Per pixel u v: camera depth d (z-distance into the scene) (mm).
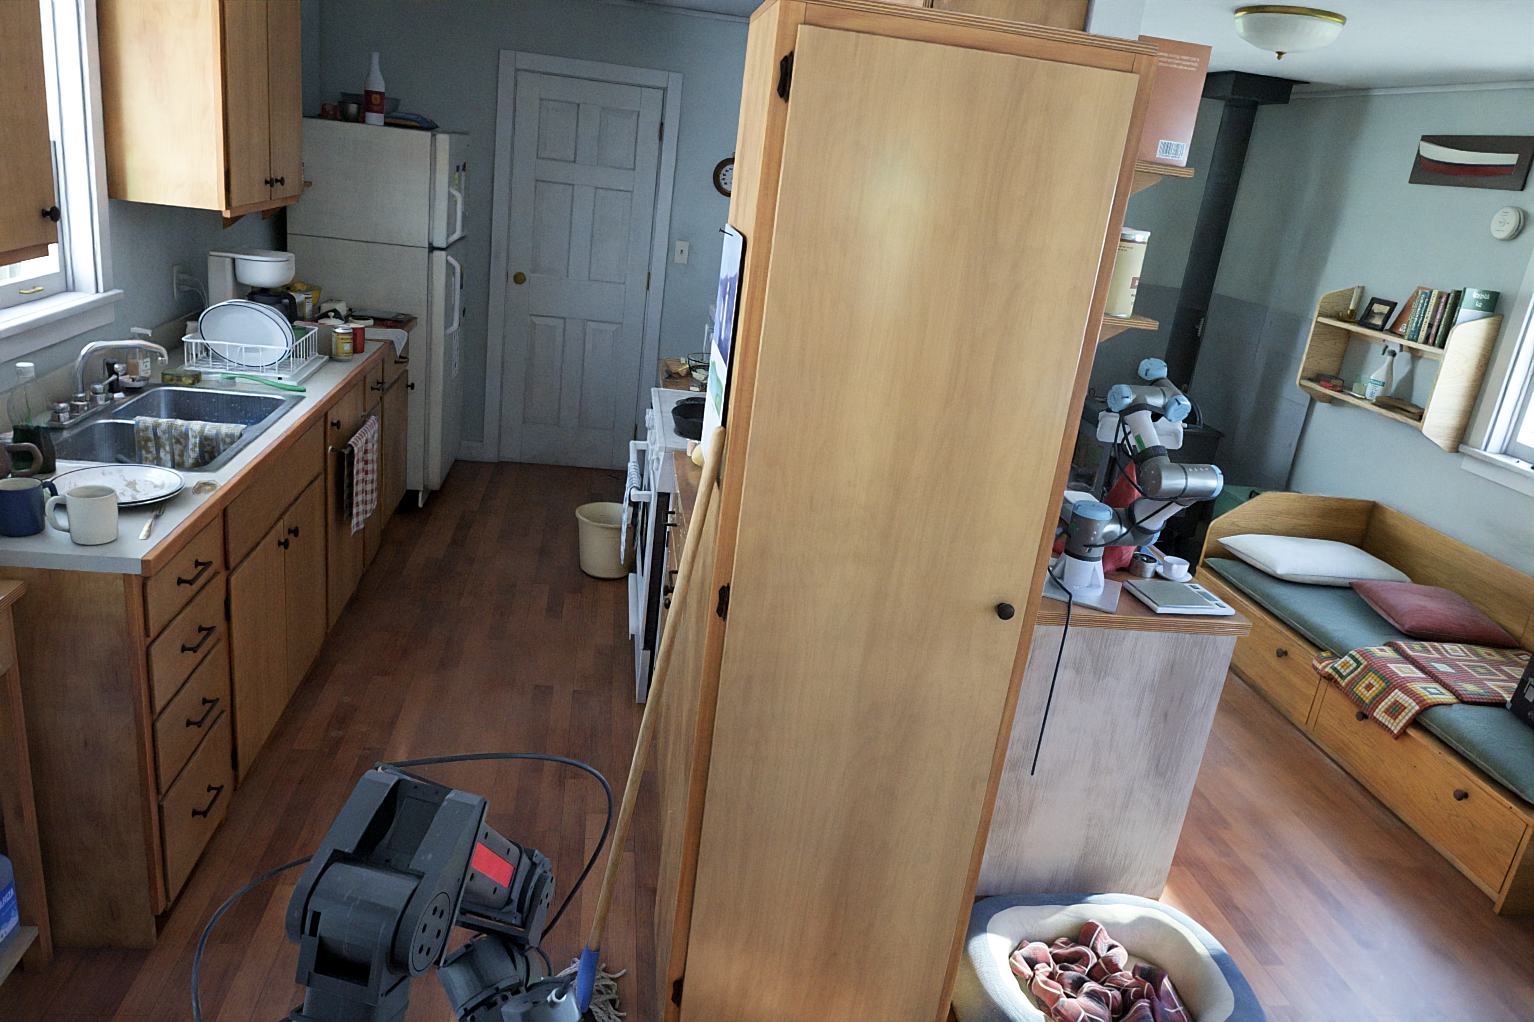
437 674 3535
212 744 2464
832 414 1746
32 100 2007
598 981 2268
